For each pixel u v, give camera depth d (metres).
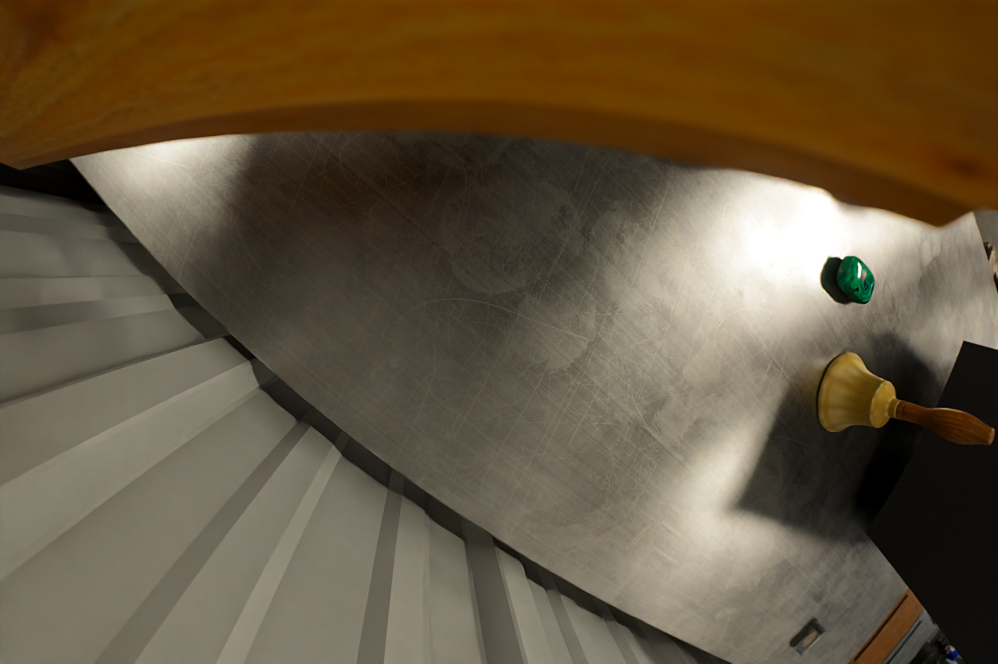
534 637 0.219
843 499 0.351
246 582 0.134
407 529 0.265
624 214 0.279
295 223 0.250
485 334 0.275
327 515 0.225
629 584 0.317
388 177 0.255
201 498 0.159
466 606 0.239
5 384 0.103
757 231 0.296
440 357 0.273
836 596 0.379
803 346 0.315
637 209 0.280
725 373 0.305
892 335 0.337
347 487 0.269
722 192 0.288
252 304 0.252
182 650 0.088
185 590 0.109
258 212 0.246
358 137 0.249
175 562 0.120
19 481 0.075
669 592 0.325
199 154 0.234
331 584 0.177
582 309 0.282
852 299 0.310
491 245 0.269
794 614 0.366
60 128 0.060
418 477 0.280
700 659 0.385
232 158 0.238
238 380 0.248
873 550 0.380
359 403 0.268
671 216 0.284
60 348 0.144
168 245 0.238
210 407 0.210
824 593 0.372
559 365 0.284
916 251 0.333
